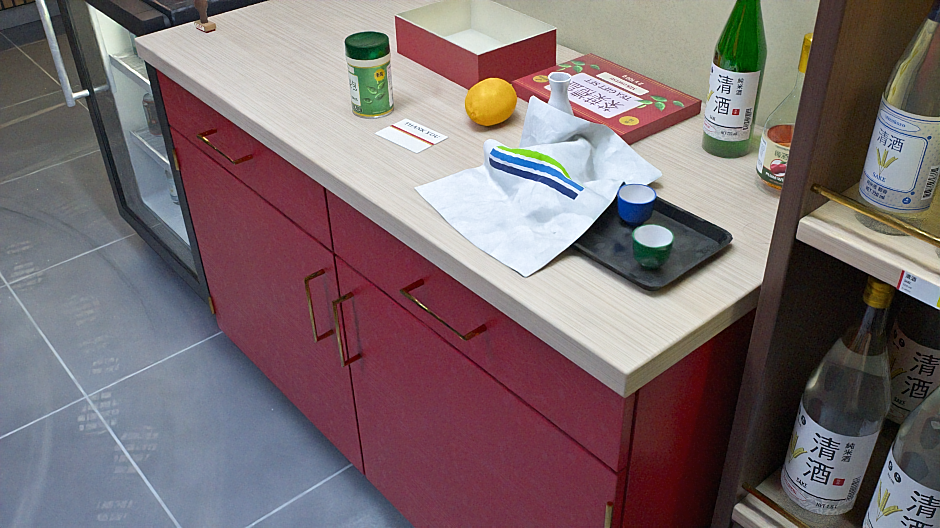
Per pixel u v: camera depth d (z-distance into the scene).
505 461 1.350
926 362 1.249
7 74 3.819
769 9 1.361
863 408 1.084
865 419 1.090
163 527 1.888
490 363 1.266
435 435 1.509
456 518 1.582
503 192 1.290
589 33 1.674
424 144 1.422
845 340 1.079
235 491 1.963
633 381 1.007
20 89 3.690
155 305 2.502
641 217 1.195
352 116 1.509
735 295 1.097
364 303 1.517
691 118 1.478
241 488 1.970
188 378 2.259
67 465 2.032
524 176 1.259
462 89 1.585
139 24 1.874
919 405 1.049
